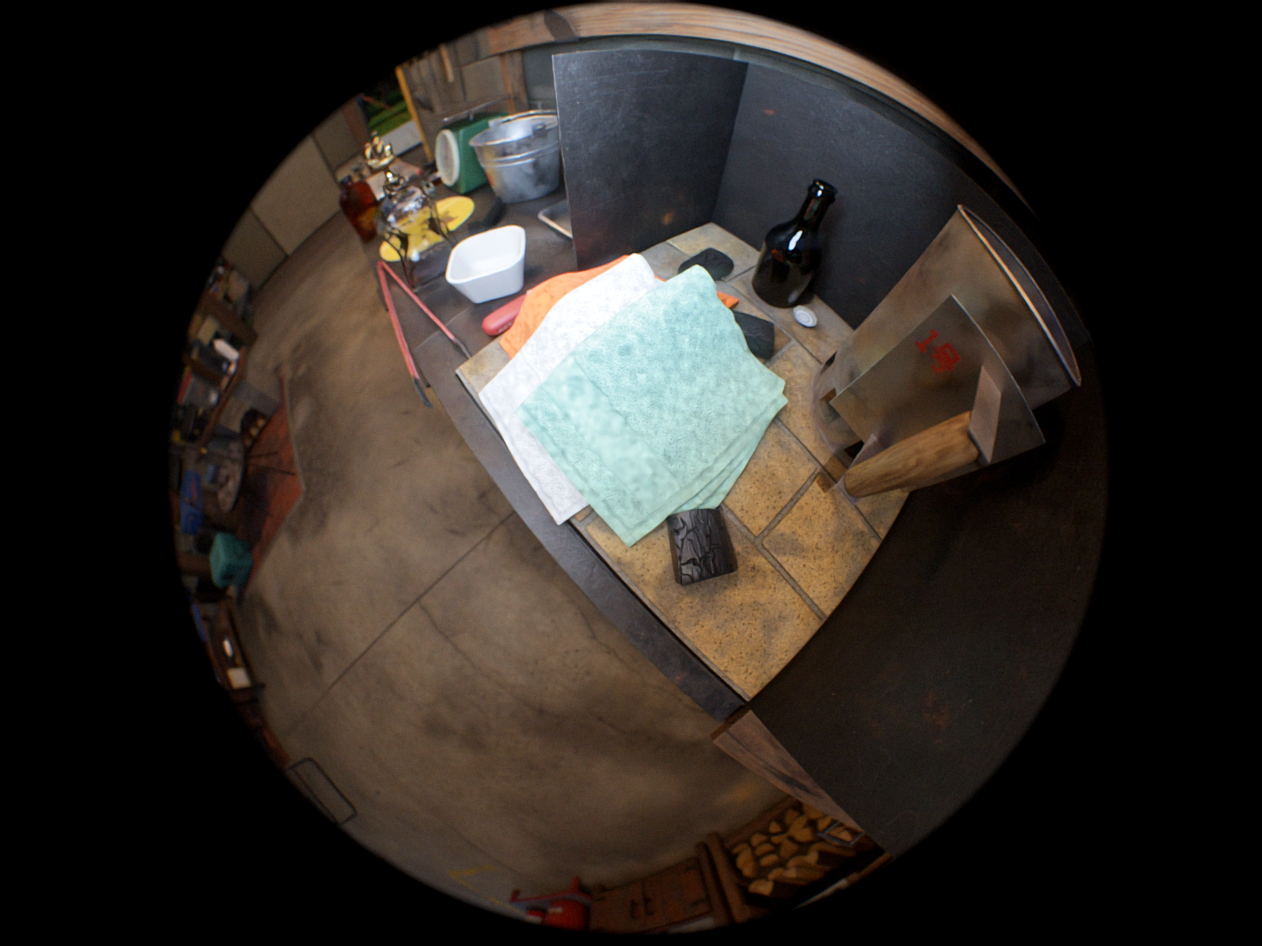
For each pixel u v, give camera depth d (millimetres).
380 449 1167
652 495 285
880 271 281
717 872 533
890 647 176
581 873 640
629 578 287
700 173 315
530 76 348
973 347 104
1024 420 91
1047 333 62
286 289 1539
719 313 283
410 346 395
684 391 294
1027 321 73
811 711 186
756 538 301
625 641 1025
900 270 256
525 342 328
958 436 103
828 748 138
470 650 982
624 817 794
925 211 171
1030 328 73
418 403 1228
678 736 925
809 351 360
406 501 1115
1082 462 68
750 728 281
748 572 289
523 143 351
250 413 1067
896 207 197
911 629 170
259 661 756
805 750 152
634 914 340
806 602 285
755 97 189
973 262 93
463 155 414
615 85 143
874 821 58
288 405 1210
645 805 819
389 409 1217
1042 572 79
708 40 151
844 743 132
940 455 117
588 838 741
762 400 316
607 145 211
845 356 267
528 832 728
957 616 135
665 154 257
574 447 286
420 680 924
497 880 542
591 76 124
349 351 1308
